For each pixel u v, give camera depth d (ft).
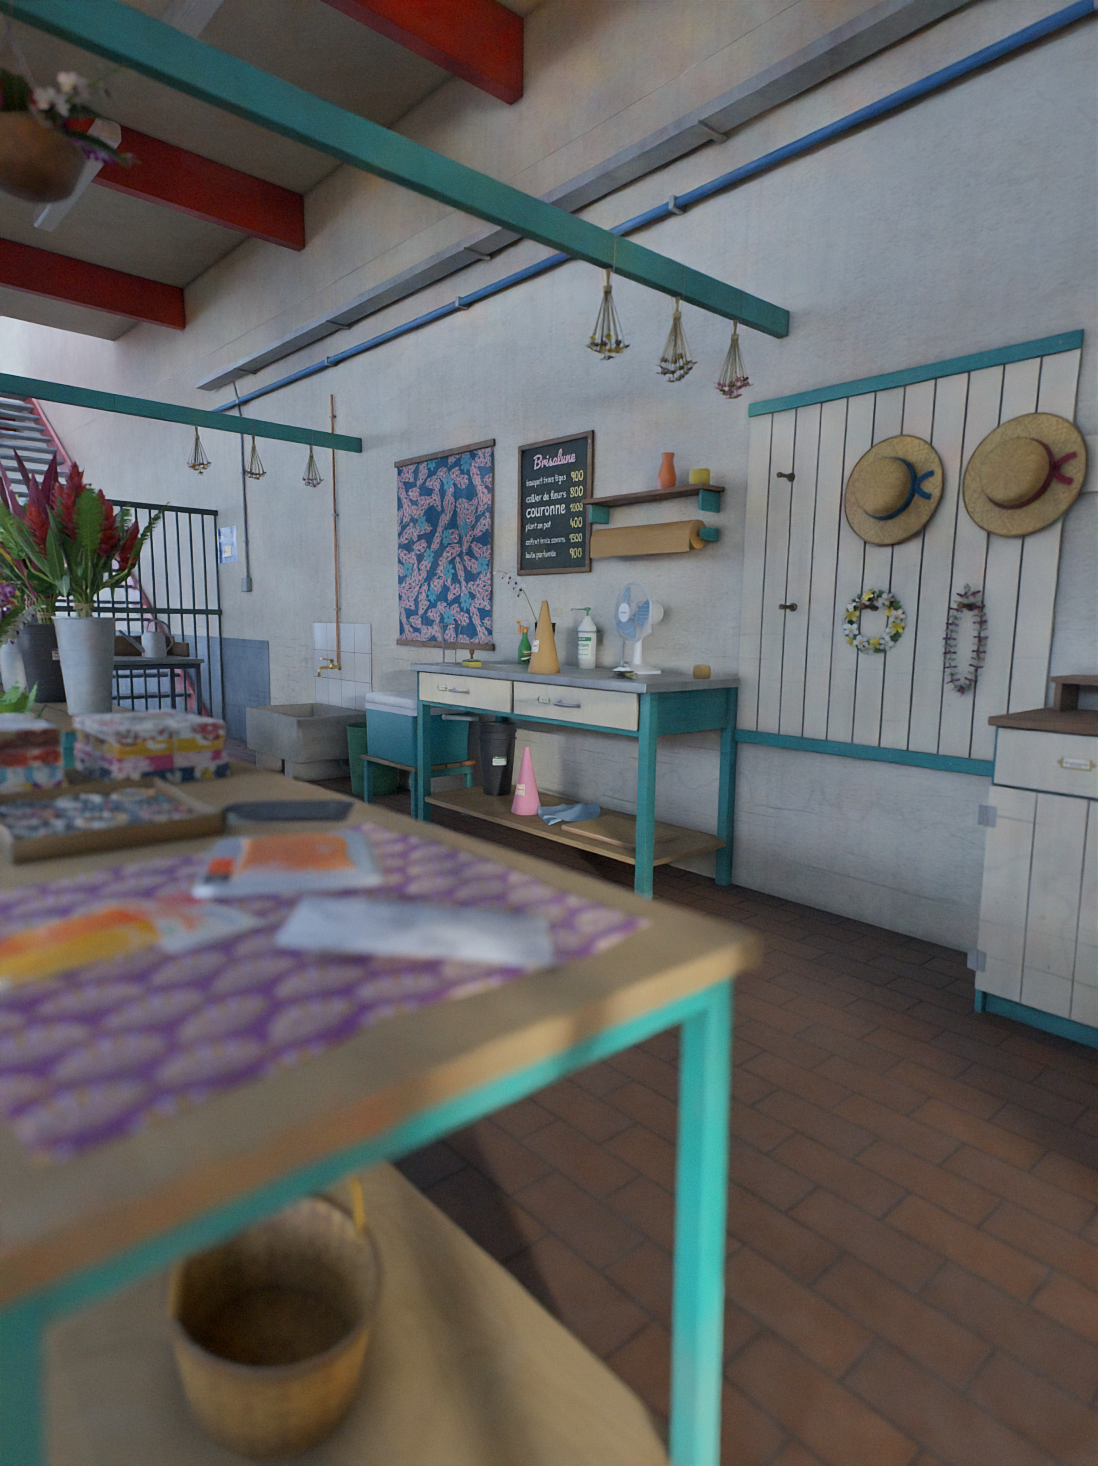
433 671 13.592
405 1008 2.237
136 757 5.021
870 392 9.848
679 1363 2.992
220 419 16.417
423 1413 3.243
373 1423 3.205
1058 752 7.398
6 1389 1.493
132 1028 2.123
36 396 14.442
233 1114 1.770
